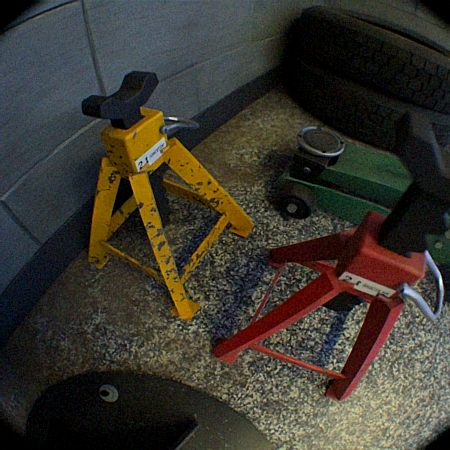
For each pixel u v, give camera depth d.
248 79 0.694
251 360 0.385
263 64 0.711
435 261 0.444
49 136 0.316
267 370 0.375
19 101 0.240
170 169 0.614
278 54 0.748
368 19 0.628
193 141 0.636
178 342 0.401
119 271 0.470
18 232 0.339
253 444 0.291
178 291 0.382
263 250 0.497
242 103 0.731
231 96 0.663
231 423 0.314
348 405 0.330
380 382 0.347
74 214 0.432
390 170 0.451
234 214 0.466
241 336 0.325
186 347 0.397
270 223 0.531
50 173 0.351
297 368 0.375
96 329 0.405
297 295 0.251
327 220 0.535
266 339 0.405
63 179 0.380
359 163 0.474
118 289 0.450
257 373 0.373
